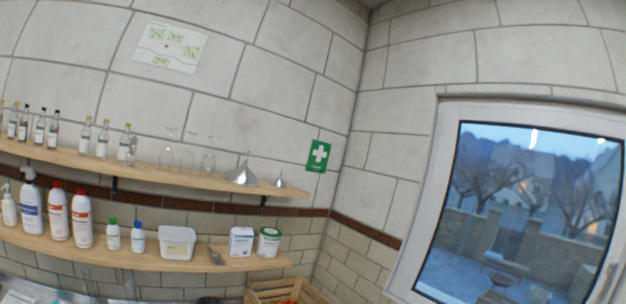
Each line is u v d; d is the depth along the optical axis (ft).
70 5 1.303
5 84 0.911
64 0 1.201
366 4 4.191
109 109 2.133
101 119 2.087
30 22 0.909
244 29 2.971
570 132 1.277
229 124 3.148
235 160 3.295
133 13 1.992
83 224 1.706
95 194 2.141
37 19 0.986
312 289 3.819
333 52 3.985
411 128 3.328
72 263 1.888
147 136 2.525
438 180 2.914
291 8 3.342
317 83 3.889
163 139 2.661
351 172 4.291
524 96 1.830
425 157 3.059
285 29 3.349
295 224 4.116
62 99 1.665
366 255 3.607
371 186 3.829
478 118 2.474
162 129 2.611
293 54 3.522
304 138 3.922
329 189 4.455
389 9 3.927
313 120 3.967
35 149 1.193
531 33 1.536
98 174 2.155
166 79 2.514
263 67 3.284
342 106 4.311
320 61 3.849
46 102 1.503
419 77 3.267
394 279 3.178
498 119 2.208
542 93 1.549
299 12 3.444
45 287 1.418
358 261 3.687
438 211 2.818
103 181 2.202
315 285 4.448
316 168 4.168
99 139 1.792
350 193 4.214
